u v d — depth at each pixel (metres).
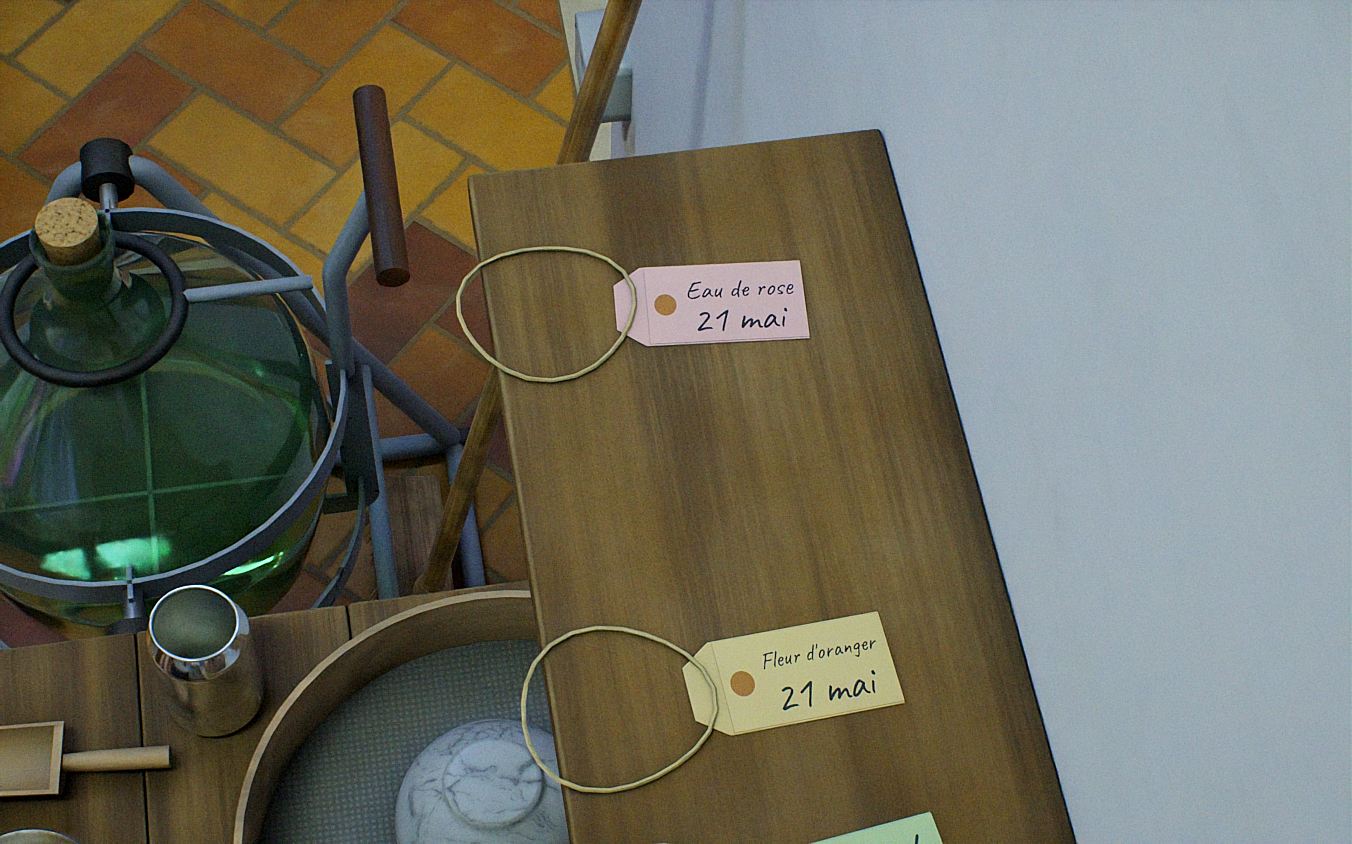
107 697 1.635
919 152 1.197
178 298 1.941
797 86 1.501
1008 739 1.089
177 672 1.535
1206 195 0.797
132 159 2.181
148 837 1.590
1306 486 0.742
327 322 2.008
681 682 1.100
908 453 1.167
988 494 1.147
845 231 1.236
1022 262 1.034
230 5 3.030
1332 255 0.699
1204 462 0.833
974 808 1.071
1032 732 1.091
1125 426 0.918
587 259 1.223
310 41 3.003
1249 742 0.824
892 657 1.109
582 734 1.085
